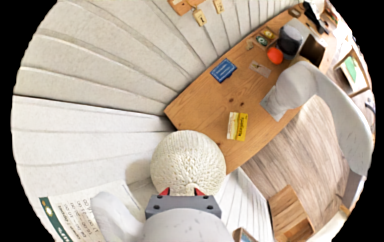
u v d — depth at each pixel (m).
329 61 0.376
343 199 0.437
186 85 0.673
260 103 0.536
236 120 0.537
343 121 0.104
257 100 0.551
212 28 0.418
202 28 0.403
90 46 0.209
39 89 0.135
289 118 0.495
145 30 0.281
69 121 0.241
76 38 0.154
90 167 0.235
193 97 0.651
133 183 0.314
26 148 0.066
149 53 0.364
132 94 0.471
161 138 0.603
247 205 0.779
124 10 0.188
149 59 0.385
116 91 0.397
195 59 0.536
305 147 1.131
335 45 0.317
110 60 0.289
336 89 0.129
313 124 1.102
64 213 0.089
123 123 0.453
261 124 0.541
